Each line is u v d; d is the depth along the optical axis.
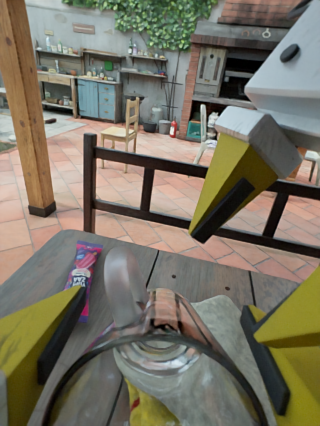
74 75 5.471
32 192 1.882
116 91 5.196
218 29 4.070
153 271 0.511
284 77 0.080
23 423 0.058
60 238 0.568
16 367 0.051
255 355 0.076
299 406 0.057
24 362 0.054
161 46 4.860
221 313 0.374
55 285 0.449
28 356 0.056
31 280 0.452
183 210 2.364
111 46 5.150
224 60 4.139
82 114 5.512
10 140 3.594
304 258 1.909
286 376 0.062
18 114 1.587
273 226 0.922
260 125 0.083
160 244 1.853
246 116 0.091
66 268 0.488
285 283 0.524
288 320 0.055
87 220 1.072
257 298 0.478
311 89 0.068
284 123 0.086
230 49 4.098
